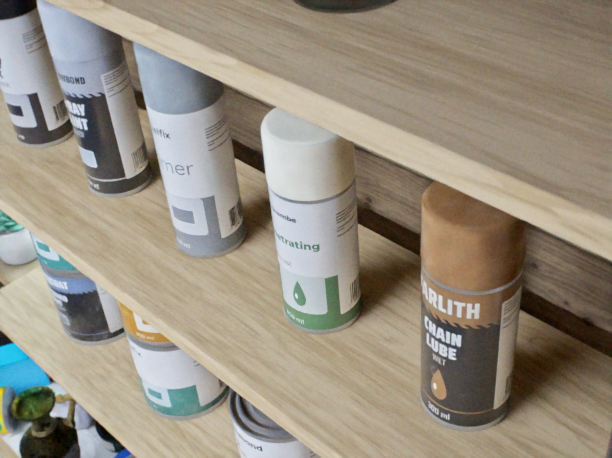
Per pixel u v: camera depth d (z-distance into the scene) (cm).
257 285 73.2
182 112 67.4
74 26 73.9
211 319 70.4
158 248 78.2
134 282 74.8
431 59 43.0
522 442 58.7
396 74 42.0
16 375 146.8
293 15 48.2
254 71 43.8
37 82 89.1
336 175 59.5
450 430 59.9
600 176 34.3
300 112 42.6
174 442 96.3
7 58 86.9
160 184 86.2
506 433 59.3
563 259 68.9
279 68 43.5
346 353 66.3
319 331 67.9
